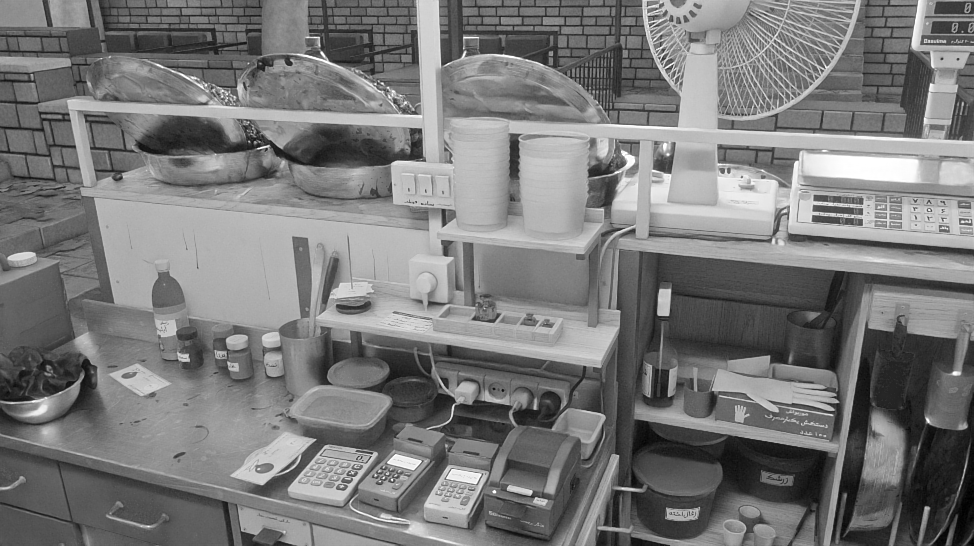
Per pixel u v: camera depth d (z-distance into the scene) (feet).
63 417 5.453
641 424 6.634
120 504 5.144
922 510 5.885
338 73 5.266
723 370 5.654
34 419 5.296
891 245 4.802
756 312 6.326
